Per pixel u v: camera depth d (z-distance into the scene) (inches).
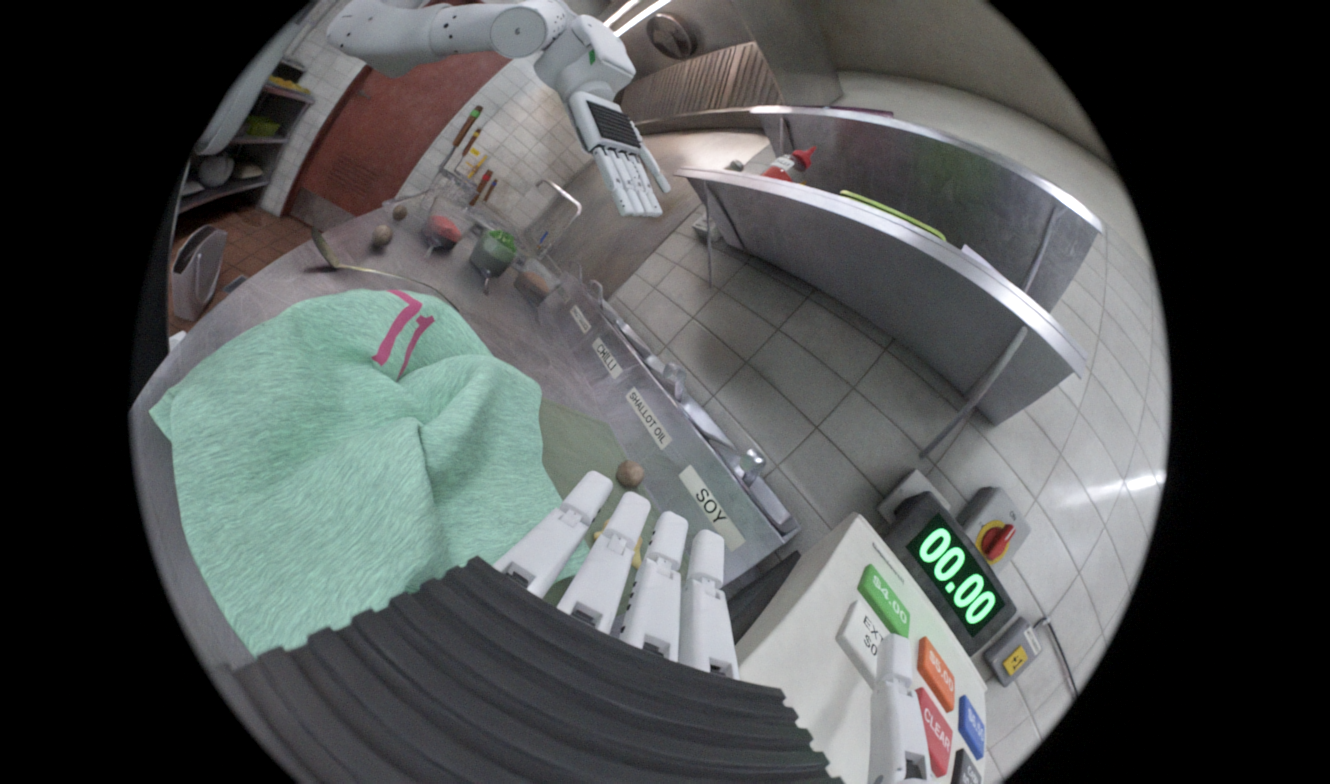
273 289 4.01
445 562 3.89
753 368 22.59
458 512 6.07
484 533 6.15
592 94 8.67
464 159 53.65
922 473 13.03
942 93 13.24
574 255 49.08
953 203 10.65
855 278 15.37
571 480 11.18
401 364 6.65
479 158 55.66
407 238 14.84
